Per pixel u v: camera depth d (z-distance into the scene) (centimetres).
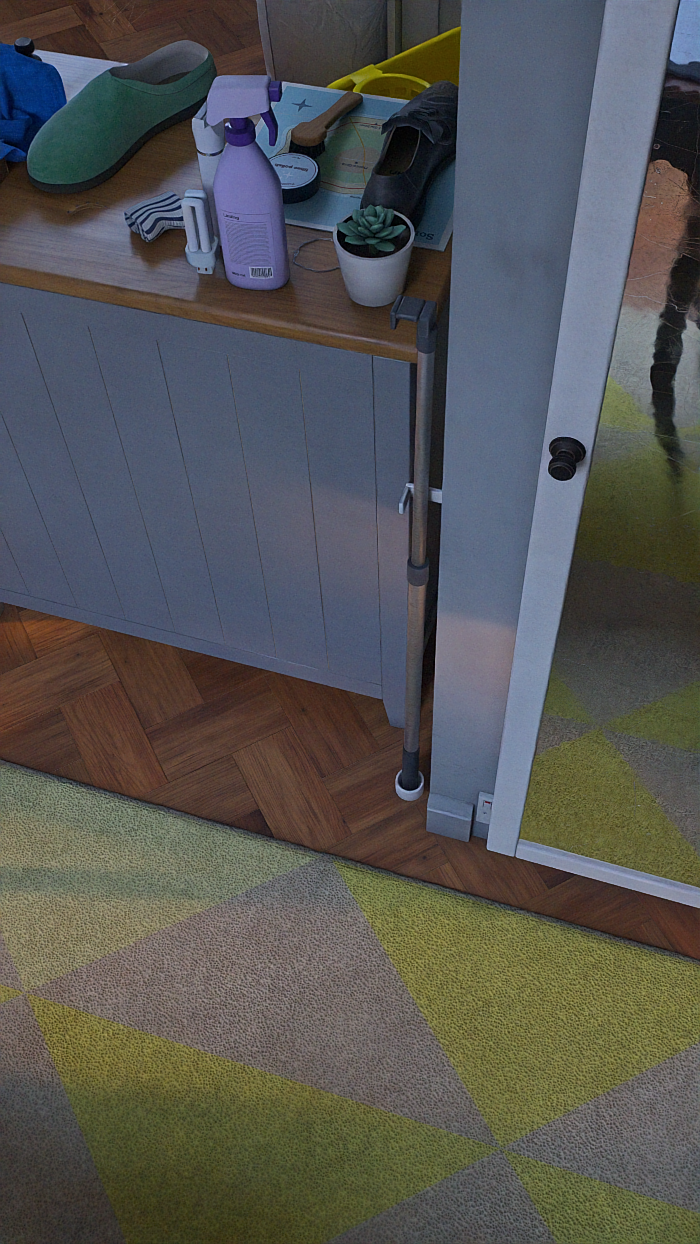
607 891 187.9
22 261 143.0
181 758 203.9
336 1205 163.7
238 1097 172.1
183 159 153.0
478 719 163.1
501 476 121.8
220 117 121.5
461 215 97.6
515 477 121.2
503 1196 163.5
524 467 119.6
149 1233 162.6
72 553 192.6
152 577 190.9
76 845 195.0
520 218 96.1
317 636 189.8
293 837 195.0
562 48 83.7
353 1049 175.3
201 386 149.5
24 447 172.5
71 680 213.5
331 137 154.1
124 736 206.7
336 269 140.0
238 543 175.4
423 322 120.1
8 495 184.4
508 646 146.4
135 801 199.0
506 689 154.6
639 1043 174.2
